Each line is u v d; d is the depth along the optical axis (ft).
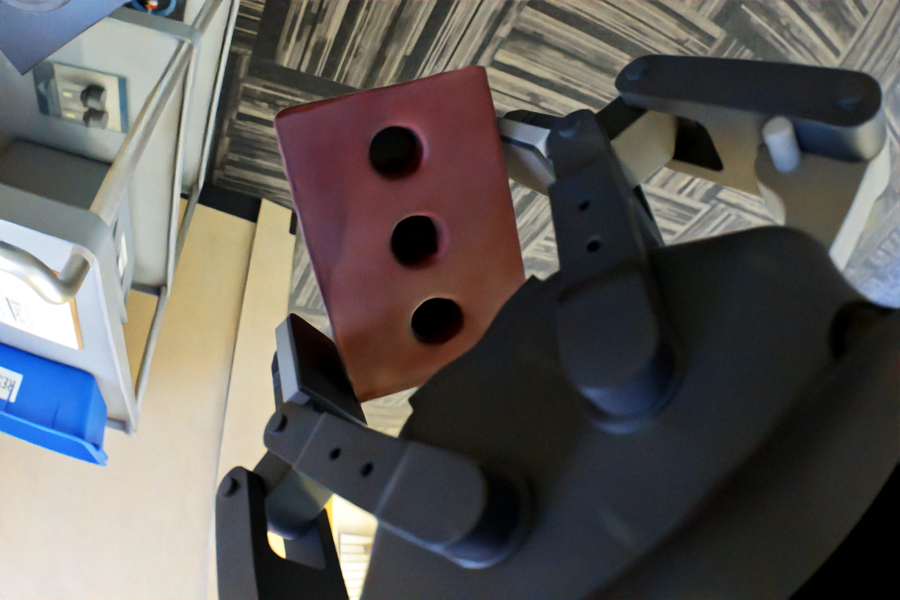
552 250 6.130
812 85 0.176
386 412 10.774
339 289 0.362
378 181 0.359
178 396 3.496
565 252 0.219
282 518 0.281
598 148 0.281
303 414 0.298
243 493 0.271
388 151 0.399
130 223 3.004
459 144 0.365
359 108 0.353
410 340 0.374
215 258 4.578
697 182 5.290
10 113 2.372
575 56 4.092
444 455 0.171
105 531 2.448
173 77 1.863
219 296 4.324
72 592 1.924
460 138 0.365
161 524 2.709
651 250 0.207
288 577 0.219
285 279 4.822
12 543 1.935
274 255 4.933
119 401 2.453
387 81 4.281
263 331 4.284
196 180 4.412
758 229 0.165
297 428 0.290
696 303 0.166
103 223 1.306
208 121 3.925
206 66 3.552
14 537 1.984
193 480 3.079
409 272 0.368
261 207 5.237
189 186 4.467
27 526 2.121
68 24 1.077
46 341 1.890
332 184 0.354
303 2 3.737
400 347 0.373
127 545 2.457
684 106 0.251
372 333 0.369
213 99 3.765
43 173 2.398
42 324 1.726
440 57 4.113
